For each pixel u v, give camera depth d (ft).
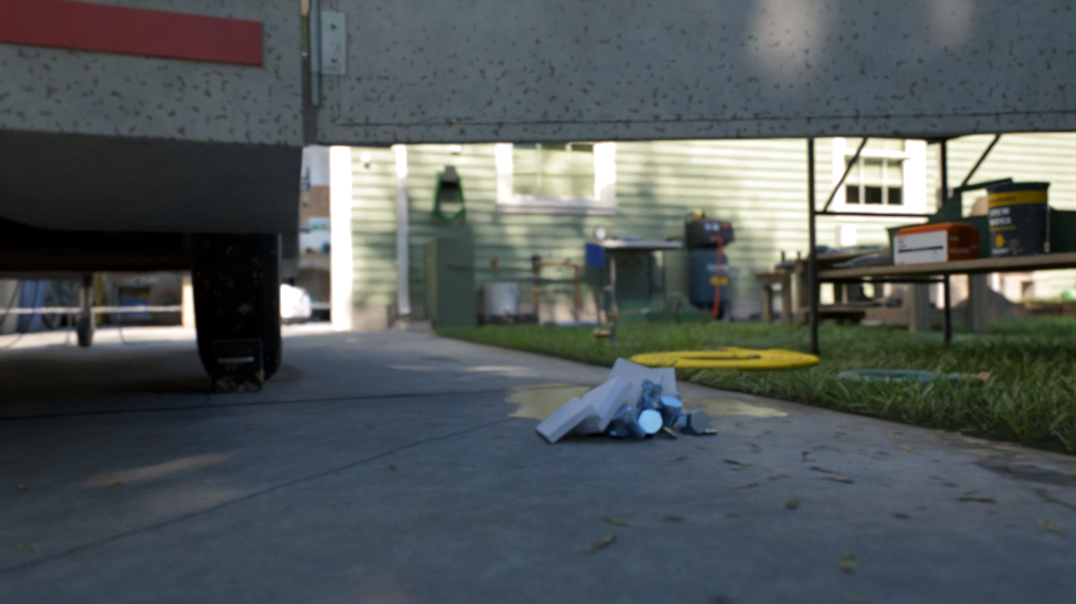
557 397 4.658
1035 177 28.605
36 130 2.098
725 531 1.891
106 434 3.570
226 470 2.710
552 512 2.081
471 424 3.648
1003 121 2.385
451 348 10.302
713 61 2.383
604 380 5.653
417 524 1.989
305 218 33.993
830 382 4.604
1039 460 2.699
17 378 6.783
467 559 1.709
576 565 1.659
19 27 2.079
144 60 2.183
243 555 1.772
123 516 2.137
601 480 2.449
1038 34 2.390
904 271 6.603
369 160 20.818
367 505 2.190
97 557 1.789
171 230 4.680
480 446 3.073
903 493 2.250
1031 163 28.594
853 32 2.387
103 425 3.856
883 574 1.591
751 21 2.386
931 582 1.546
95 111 2.141
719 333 11.421
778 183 25.070
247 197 3.347
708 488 2.327
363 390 5.239
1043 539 1.821
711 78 2.382
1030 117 2.385
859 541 1.806
